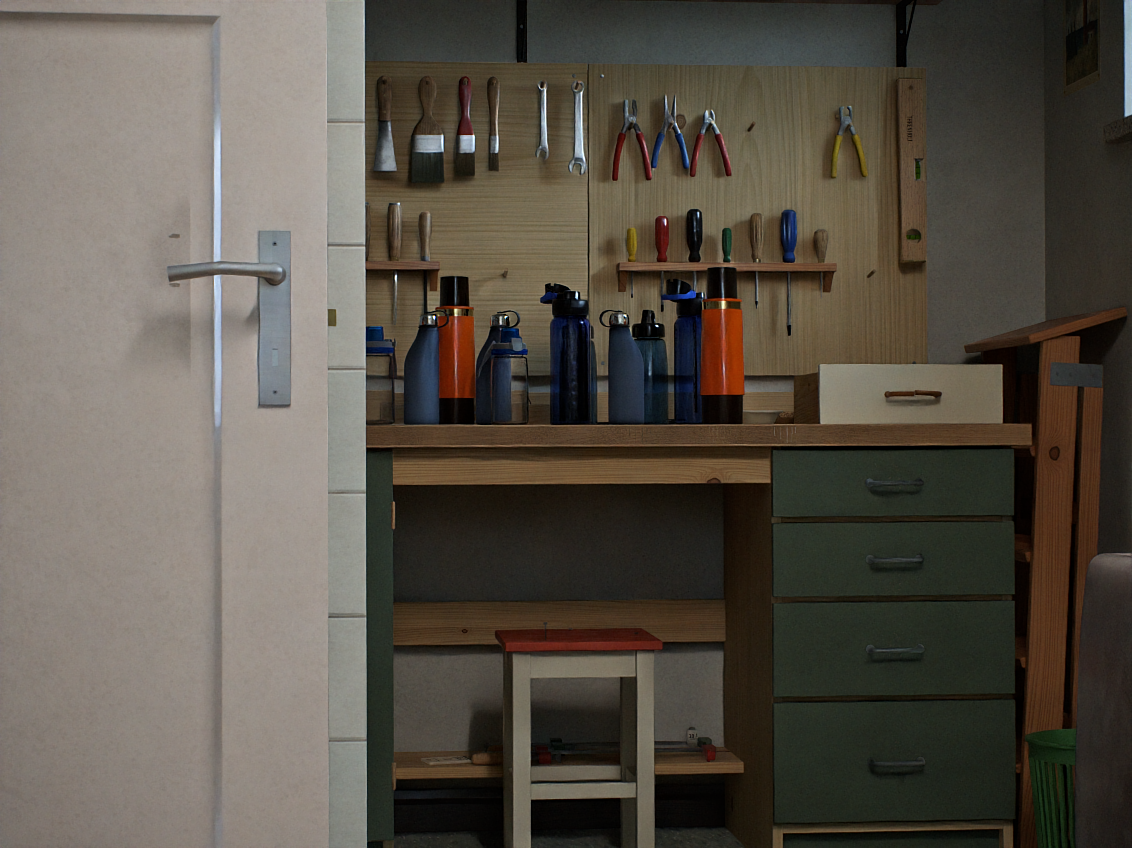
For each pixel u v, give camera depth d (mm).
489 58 4875
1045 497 4448
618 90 4877
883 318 4927
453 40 4868
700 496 4910
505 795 4530
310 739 2606
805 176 4913
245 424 2600
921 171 4938
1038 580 4445
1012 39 4984
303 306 2610
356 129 2813
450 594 4857
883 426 4319
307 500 2608
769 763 4360
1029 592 4456
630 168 4878
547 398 4857
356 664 2807
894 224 4931
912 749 4338
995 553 4357
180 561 2601
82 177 2591
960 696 4368
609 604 4843
